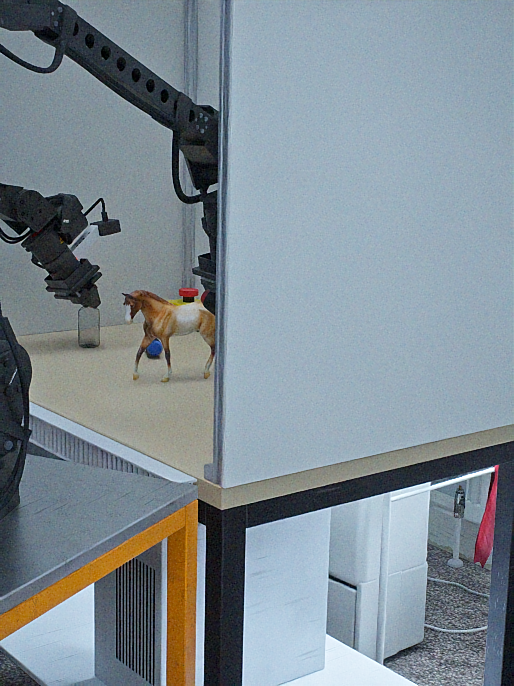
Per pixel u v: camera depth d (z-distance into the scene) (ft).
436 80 4.749
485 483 9.454
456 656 8.311
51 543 3.725
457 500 9.836
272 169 4.302
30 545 3.704
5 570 3.501
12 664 8.031
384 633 7.426
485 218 5.083
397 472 5.094
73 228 6.742
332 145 4.463
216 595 4.611
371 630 7.995
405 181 4.740
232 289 4.284
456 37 4.777
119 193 7.508
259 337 4.404
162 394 5.853
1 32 6.822
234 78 4.124
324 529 6.302
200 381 6.150
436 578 9.693
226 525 4.535
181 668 4.405
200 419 5.403
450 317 5.054
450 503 10.240
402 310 4.861
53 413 5.482
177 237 7.849
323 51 4.355
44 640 6.756
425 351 4.993
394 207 4.727
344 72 4.436
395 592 8.093
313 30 4.308
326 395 4.674
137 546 3.978
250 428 4.456
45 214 6.570
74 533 3.816
